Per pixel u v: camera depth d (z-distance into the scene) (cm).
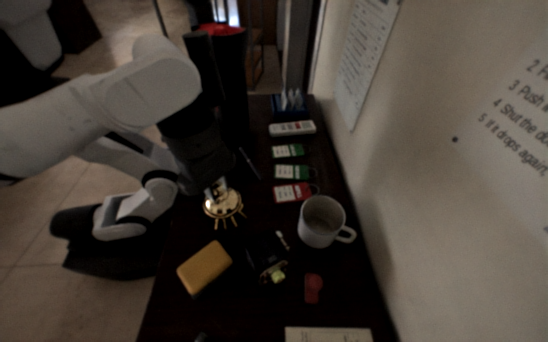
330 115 72.3
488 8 21.9
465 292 24.7
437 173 28.1
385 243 40.5
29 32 45.8
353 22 52.2
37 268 114.0
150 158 75.2
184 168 35.5
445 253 27.2
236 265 43.5
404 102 34.3
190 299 39.5
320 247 44.3
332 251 45.8
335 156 68.2
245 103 60.4
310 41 168.5
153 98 24.6
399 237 36.3
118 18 391.5
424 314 31.1
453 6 25.6
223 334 36.2
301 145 66.8
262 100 83.8
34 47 46.8
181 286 40.8
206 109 31.1
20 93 48.9
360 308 39.0
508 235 20.3
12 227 128.5
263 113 78.1
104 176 154.3
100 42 316.4
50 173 155.2
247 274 42.5
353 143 54.2
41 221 131.1
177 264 43.4
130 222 95.2
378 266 43.2
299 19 166.0
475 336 23.9
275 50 312.2
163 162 79.4
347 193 58.9
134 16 402.7
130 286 108.6
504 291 20.9
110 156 68.3
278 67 275.4
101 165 161.0
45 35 49.9
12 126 22.8
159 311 38.2
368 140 46.4
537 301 18.5
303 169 60.5
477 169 22.7
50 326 98.4
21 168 24.4
